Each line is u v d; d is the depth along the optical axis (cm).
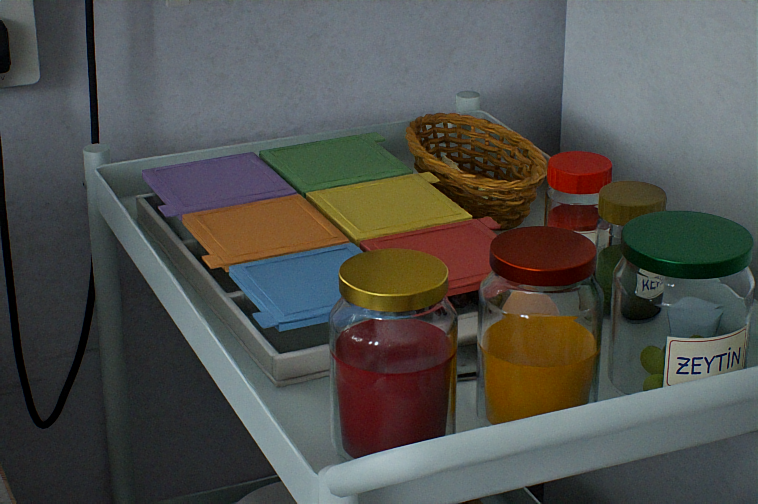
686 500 141.9
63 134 137.7
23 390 137.3
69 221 141.0
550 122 156.6
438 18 147.5
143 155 141.3
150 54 138.0
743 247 100.0
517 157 133.0
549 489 167.4
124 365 140.7
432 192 123.6
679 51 131.1
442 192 129.7
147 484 154.5
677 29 130.9
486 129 136.5
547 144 157.5
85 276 143.6
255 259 113.4
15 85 130.0
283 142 137.5
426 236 116.4
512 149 134.2
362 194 123.6
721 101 126.8
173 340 149.6
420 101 150.1
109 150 132.9
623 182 113.7
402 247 114.7
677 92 132.4
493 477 93.7
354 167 128.6
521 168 133.0
